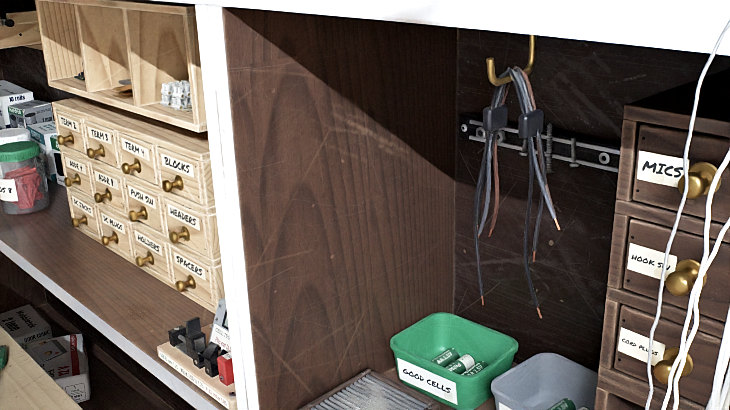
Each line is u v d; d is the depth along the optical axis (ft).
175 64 2.722
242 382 1.963
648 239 1.331
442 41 2.088
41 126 4.232
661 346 1.366
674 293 1.254
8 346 3.325
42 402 2.915
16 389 3.003
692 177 1.179
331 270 1.997
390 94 1.994
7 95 4.445
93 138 3.021
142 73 2.640
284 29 1.702
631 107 1.287
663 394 1.391
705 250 0.836
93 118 2.972
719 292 1.257
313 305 1.982
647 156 1.288
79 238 3.337
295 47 1.736
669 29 0.896
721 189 1.208
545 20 1.019
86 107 3.131
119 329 2.556
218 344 2.341
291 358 1.972
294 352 1.974
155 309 2.687
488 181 1.230
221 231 1.829
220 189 1.778
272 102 1.728
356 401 1.920
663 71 1.713
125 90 2.824
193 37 2.294
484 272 2.295
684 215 1.275
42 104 4.356
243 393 1.976
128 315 2.649
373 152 2.001
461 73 2.154
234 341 1.933
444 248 2.324
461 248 2.340
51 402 2.914
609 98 1.833
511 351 2.103
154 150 2.650
